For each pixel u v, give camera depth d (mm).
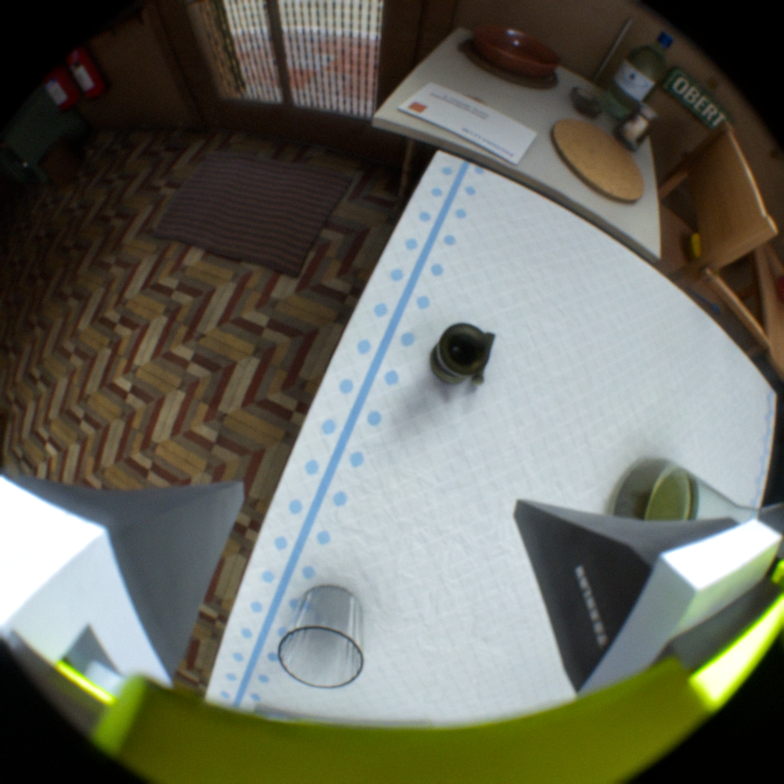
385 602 314
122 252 1116
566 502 338
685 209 709
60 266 1093
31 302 1060
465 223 373
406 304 355
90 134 1216
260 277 1130
